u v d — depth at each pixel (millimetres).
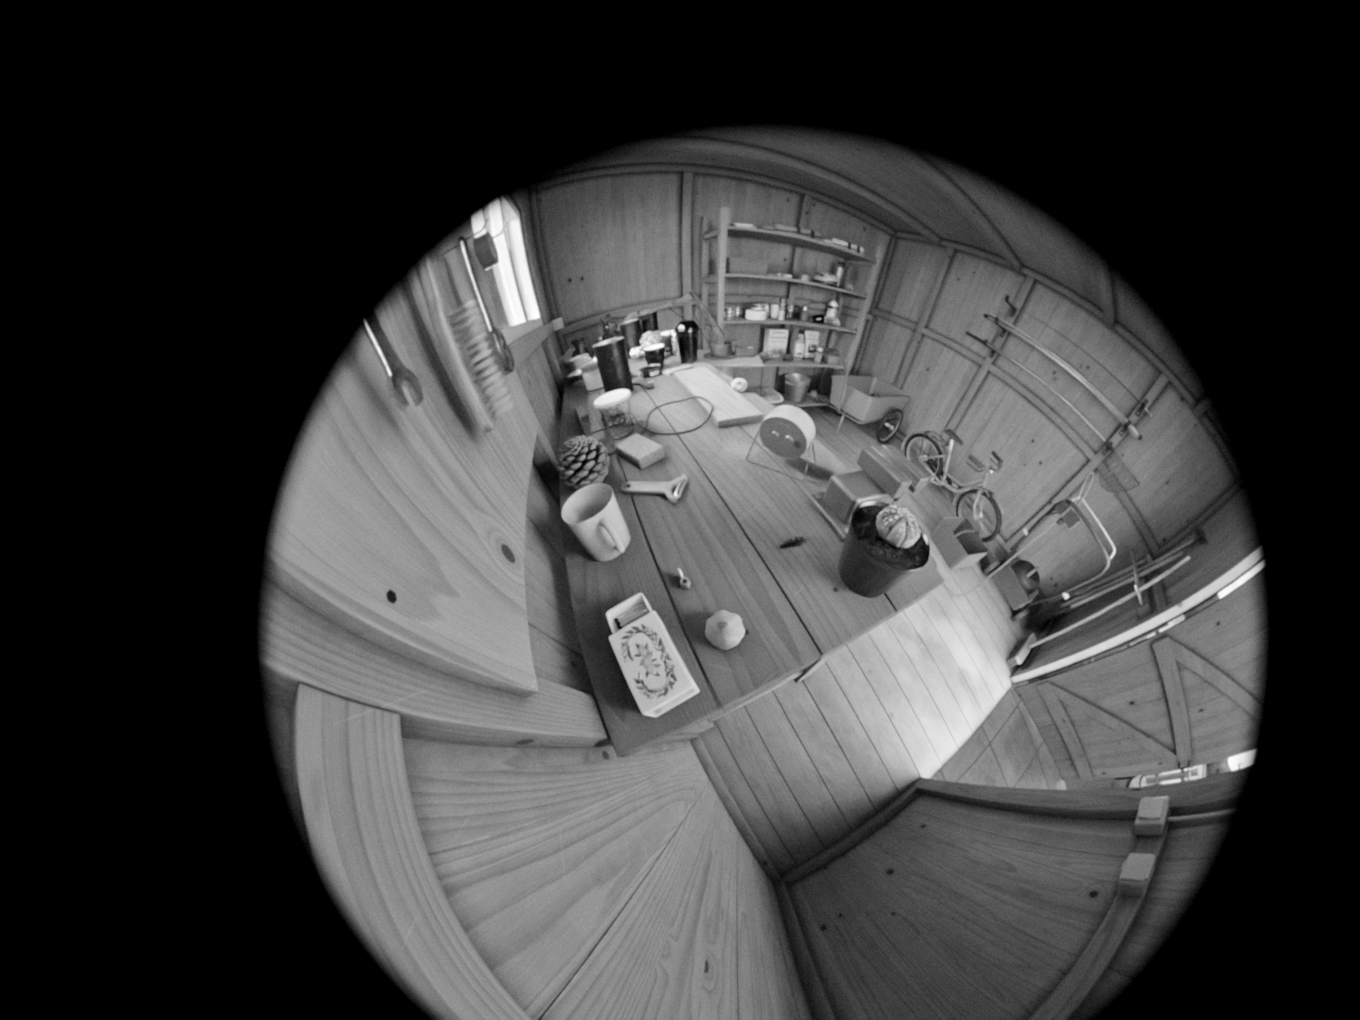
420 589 73
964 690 1287
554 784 196
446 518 99
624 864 219
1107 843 161
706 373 654
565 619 398
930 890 467
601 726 295
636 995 80
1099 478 697
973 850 502
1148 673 430
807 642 362
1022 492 1402
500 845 96
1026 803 470
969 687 1298
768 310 1191
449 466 97
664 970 129
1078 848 225
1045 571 1490
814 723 1173
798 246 701
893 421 2158
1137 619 521
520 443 240
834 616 380
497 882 74
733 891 452
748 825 975
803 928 556
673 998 101
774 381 1994
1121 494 620
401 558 58
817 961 393
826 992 275
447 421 83
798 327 1489
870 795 1068
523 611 191
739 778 1062
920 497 1847
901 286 975
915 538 293
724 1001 137
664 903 226
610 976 82
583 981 62
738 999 154
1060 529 1224
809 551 417
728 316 1082
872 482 394
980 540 1492
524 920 70
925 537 327
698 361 765
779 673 344
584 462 378
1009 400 1060
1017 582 1357
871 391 2000
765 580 391
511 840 109
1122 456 496
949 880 457
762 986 214
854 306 1332
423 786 62
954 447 1758
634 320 613
